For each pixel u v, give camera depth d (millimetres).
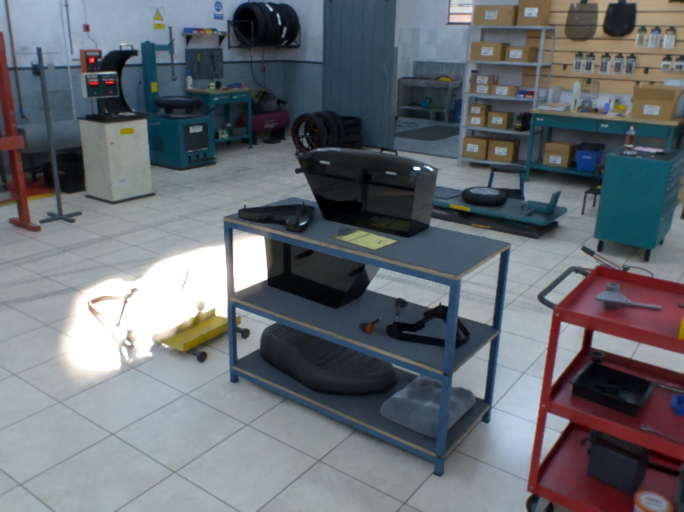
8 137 5150
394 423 2674
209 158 8040
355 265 2735
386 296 3028
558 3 7642
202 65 9025
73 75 7509
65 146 7268
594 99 7702
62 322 3749
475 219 6056
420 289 4356
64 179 6606
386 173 2594
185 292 4218
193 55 8858
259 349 3272
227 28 9276
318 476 2495
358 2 9231
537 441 2170
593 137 7822
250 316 3884
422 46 13332
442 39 13028
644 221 4867
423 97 13623
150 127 8000
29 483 2421
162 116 7991
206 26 8957
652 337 1855
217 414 2883
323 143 8655
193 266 4686
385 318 2793
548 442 2737
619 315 2053
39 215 5869
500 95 8022
